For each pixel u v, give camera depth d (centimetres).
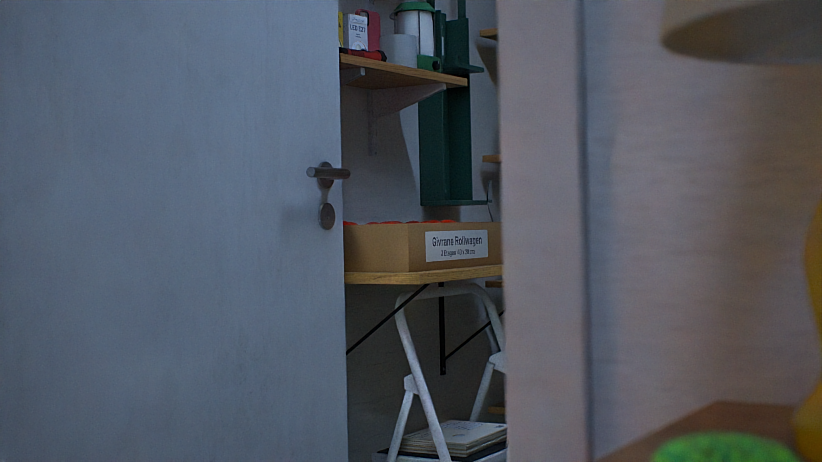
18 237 148.2
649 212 71.6
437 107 284.7
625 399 72.6
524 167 74.8
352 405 260.9
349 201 261.3
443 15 298.8
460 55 297.4
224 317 184.6
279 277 197.9
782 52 60.2
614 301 72.9
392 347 275.9
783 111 67.0
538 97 74.2
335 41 214.7
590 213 73.7
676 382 70.8
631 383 72.4
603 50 73.0
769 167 67.5
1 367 145.5
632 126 72.1
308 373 205.0
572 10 72.8
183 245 176.2
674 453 42.3
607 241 73.1
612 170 72.8
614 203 72.8
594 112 73.4
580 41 72.9
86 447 157.9
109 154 162.8
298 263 202.9
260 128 193.9
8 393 146.4
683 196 70.4
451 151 299.4
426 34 261.1
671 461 41.9
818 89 65.9
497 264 245.6
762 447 41.7
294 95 202.8
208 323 181.1
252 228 191.5
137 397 166.8
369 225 219.4
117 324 163.6
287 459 199.0
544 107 73.9
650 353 71.7
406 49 246.1
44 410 151.5
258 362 192.3
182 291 175.8
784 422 60.7
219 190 184.1
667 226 70.9
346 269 222.5
